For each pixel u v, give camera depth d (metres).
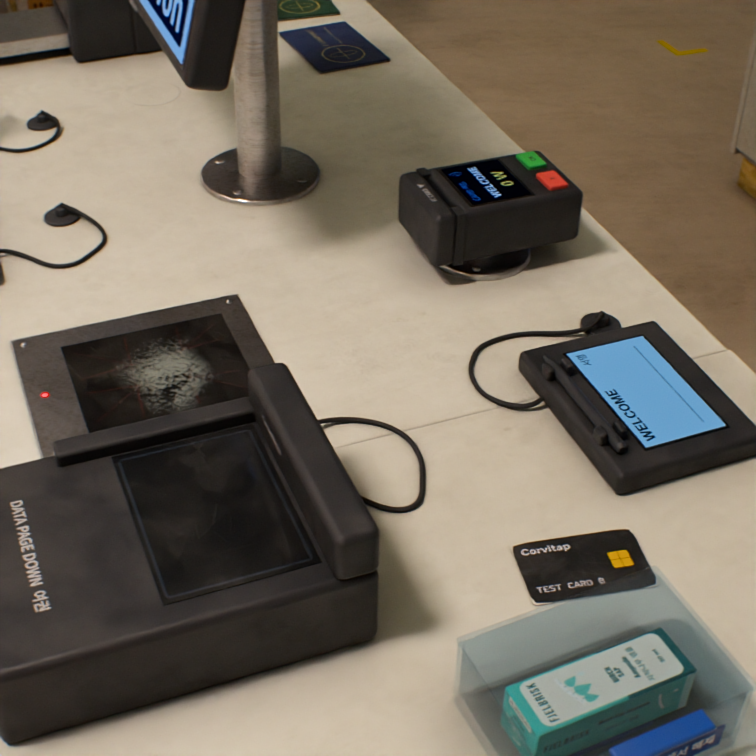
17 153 1.222
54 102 1.315
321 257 1.080
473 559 0.800
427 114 1.306
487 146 1.252
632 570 0.793
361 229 1.118
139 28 1.395
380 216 1.137
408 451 0.882
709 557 0.805
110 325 0.989
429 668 0.729
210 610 0.680
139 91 1.339
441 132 1.274
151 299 1.024
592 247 1.104
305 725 0.695
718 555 0.807
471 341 0.987
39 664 0.648
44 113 1.263
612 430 0.861
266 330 0.993
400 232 1.116
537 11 3.977
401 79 1.375
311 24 1.497
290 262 1.073
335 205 1.151
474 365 0.963
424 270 1.067
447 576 0.788
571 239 1.069
